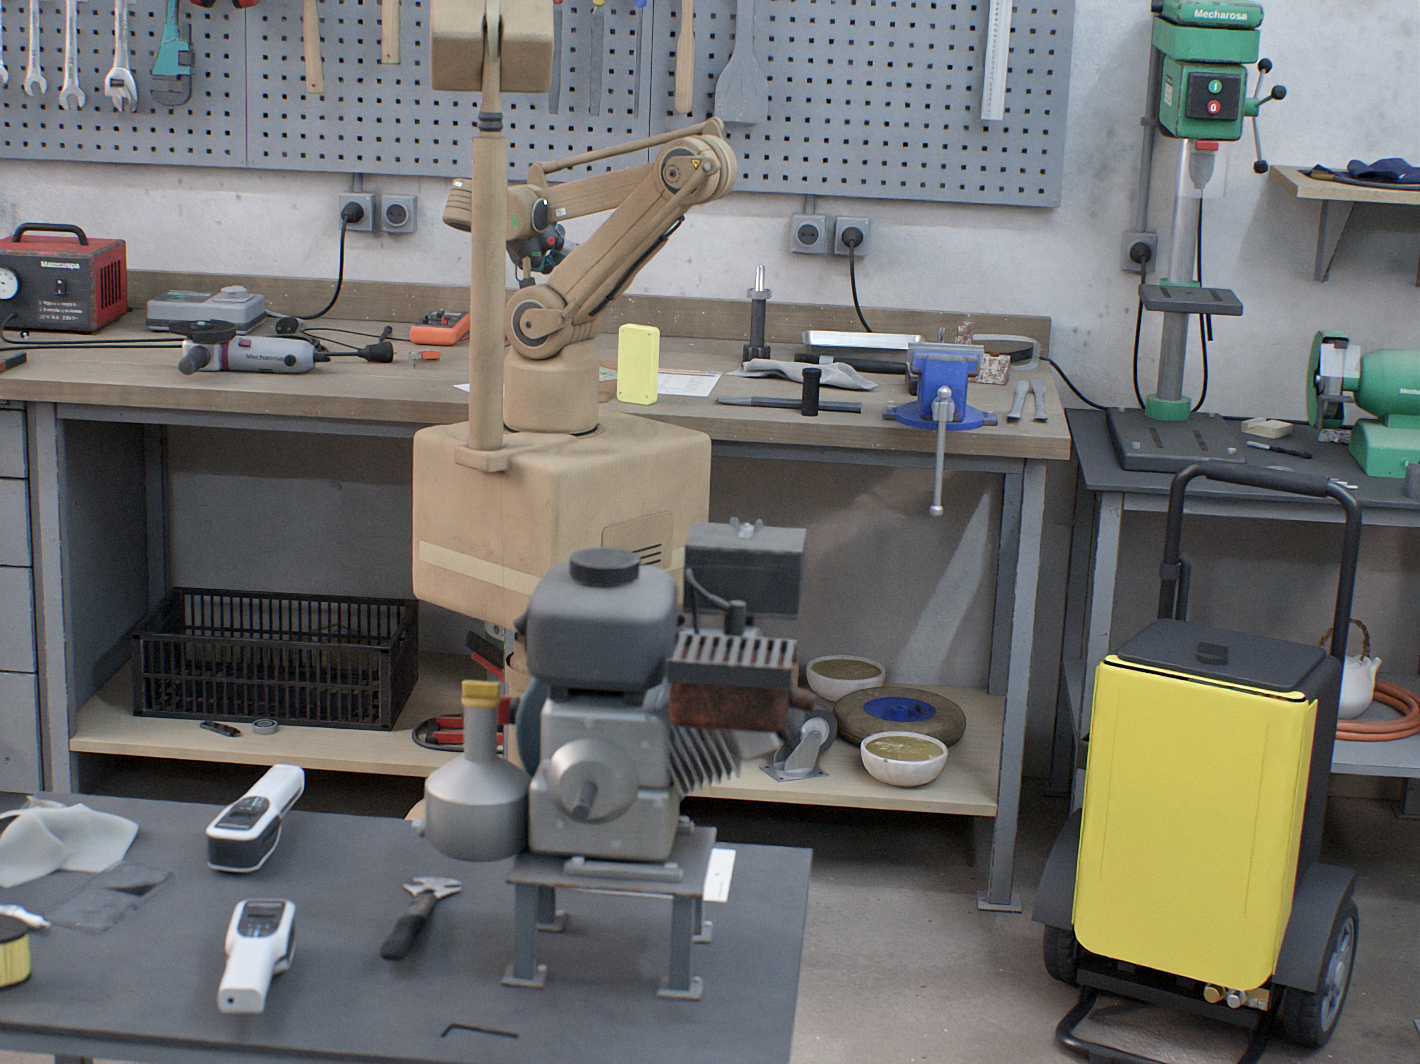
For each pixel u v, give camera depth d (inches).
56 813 107.67
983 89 169.27
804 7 170.97
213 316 172.62
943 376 147.41
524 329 141.46
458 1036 92.82
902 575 184.40
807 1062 140.90
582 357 143.13
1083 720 161.56
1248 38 153.60
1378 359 161.65
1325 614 182.12
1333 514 155.86
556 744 95.61
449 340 171.90
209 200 181.03
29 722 166.44
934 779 165.76
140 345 167.83
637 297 178.50
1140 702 138.70
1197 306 158.29
